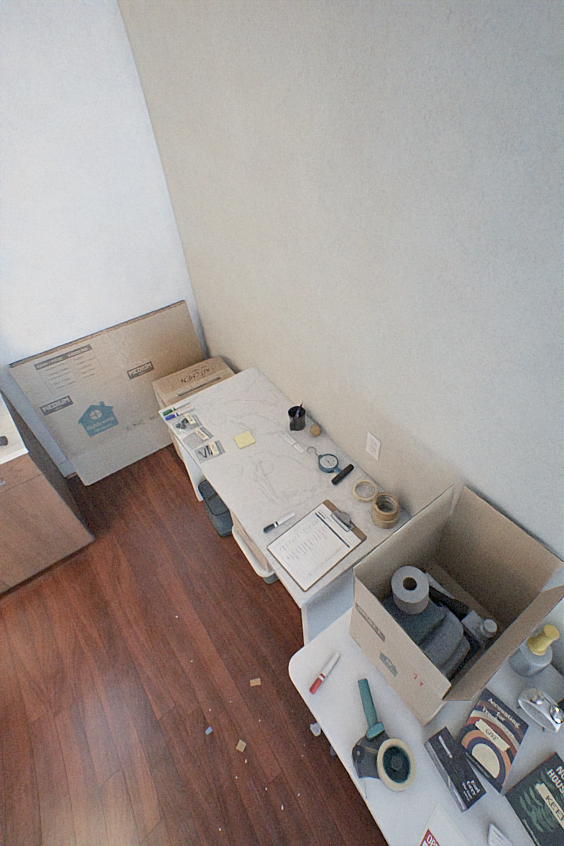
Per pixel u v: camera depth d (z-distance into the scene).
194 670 2.183
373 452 1.802
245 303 2.167
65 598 2.429
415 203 1.101
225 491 1.906
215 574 2.484
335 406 1.903
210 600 2.394
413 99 0.990
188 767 1.955
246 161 1.608
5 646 2.292
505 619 1.534
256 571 2.250
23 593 2.456
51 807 1.922
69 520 2.337
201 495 2.532
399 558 1.406
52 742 2.040
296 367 2.035
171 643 2.264
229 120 1.580
